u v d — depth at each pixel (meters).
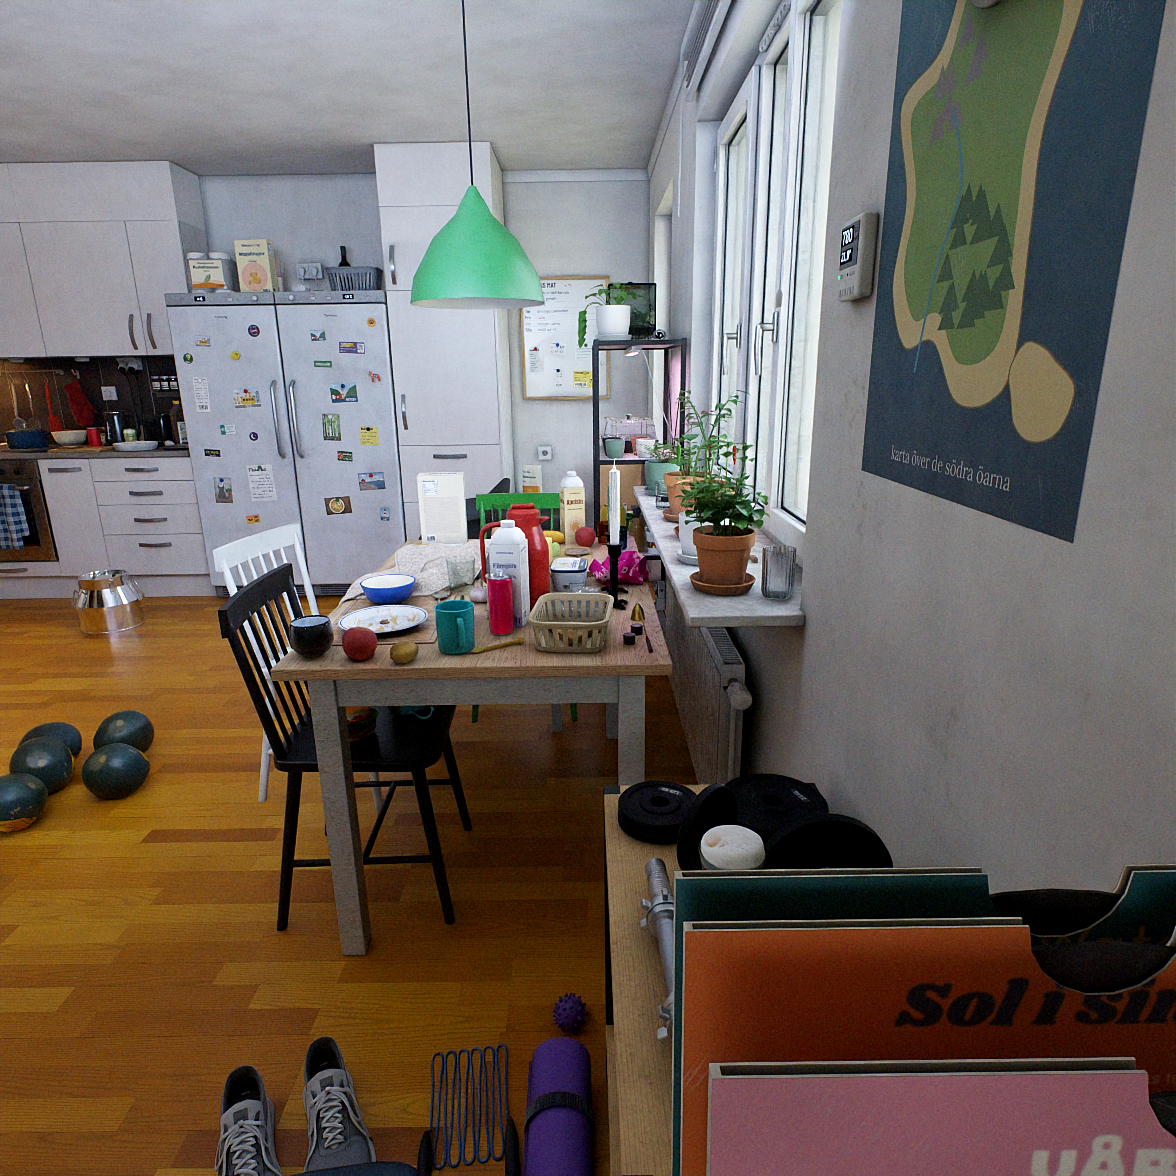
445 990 1.630
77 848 2.145
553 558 2.264
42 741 2.405
